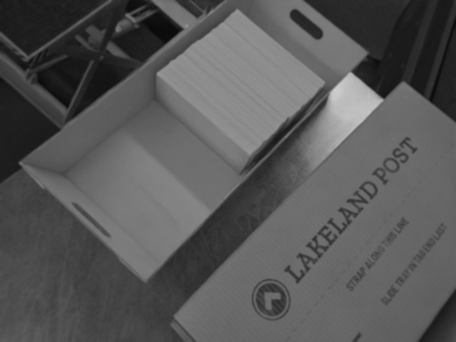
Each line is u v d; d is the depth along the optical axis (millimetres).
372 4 2310
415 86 1528
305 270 819
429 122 968
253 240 823
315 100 1104
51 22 1266
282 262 818
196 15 2000
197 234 948
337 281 820
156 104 1037
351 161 911
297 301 798
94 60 1549
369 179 902
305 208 861
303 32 1084
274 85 976
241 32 1012
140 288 894
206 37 994
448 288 846
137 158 985
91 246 909
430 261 859
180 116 1006
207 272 923
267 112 952
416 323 814
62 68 1935
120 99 937
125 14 2077
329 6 2268
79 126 887
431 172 926
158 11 2031
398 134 949
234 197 989
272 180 1016
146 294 892
